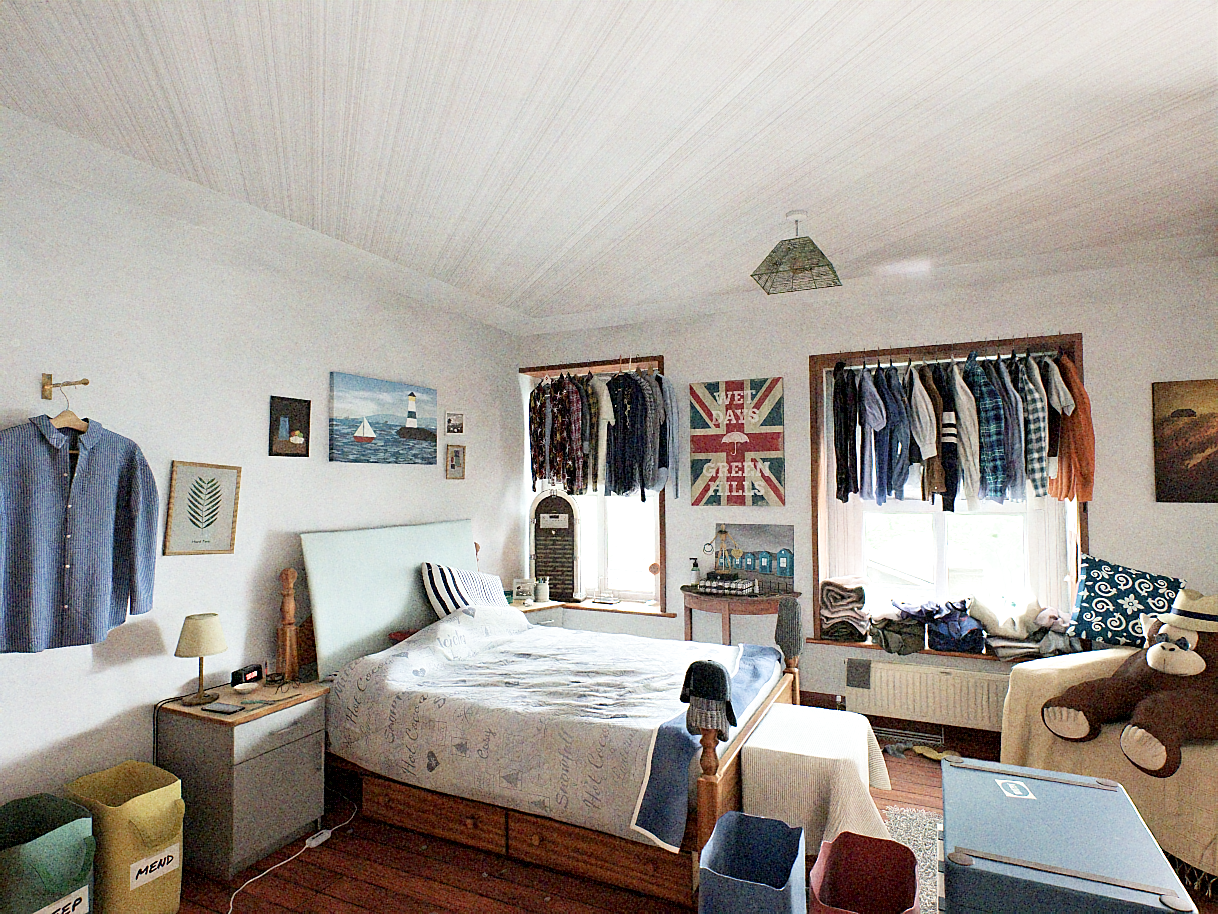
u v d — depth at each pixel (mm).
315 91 1934
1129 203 2764
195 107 2012
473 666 3192
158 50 1746
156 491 2554
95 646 2493
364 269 3536
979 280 3763
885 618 4026
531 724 2538
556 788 2444
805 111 2056
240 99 1971
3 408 2261
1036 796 1584
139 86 1904
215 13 1610
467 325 4533
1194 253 3346
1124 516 3489
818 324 4173
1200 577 3351
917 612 3935
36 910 1913
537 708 2635
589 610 4743
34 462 2204
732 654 3419
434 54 1770
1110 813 1502
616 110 2043
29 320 2332
